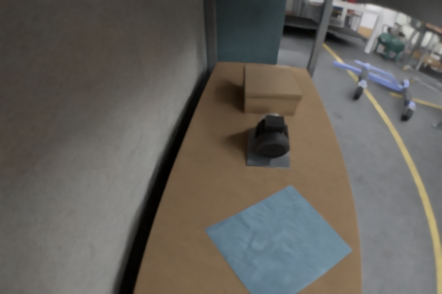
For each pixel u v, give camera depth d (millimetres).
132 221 512
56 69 218
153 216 649
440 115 1132
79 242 293
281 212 479
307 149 627
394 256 500
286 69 795
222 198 513
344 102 1156
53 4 160
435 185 691
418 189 689
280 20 907
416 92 1375
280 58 1638
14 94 161
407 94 1089
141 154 549
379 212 638
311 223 453
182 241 431
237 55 1155
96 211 355
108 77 349
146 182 597
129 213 496
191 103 986
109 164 400
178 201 507
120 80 392
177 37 655
